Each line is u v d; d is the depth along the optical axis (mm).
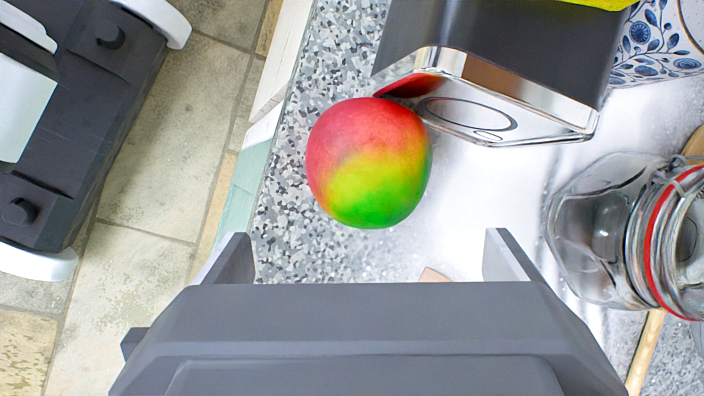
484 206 352
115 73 890
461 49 221
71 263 984
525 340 103
